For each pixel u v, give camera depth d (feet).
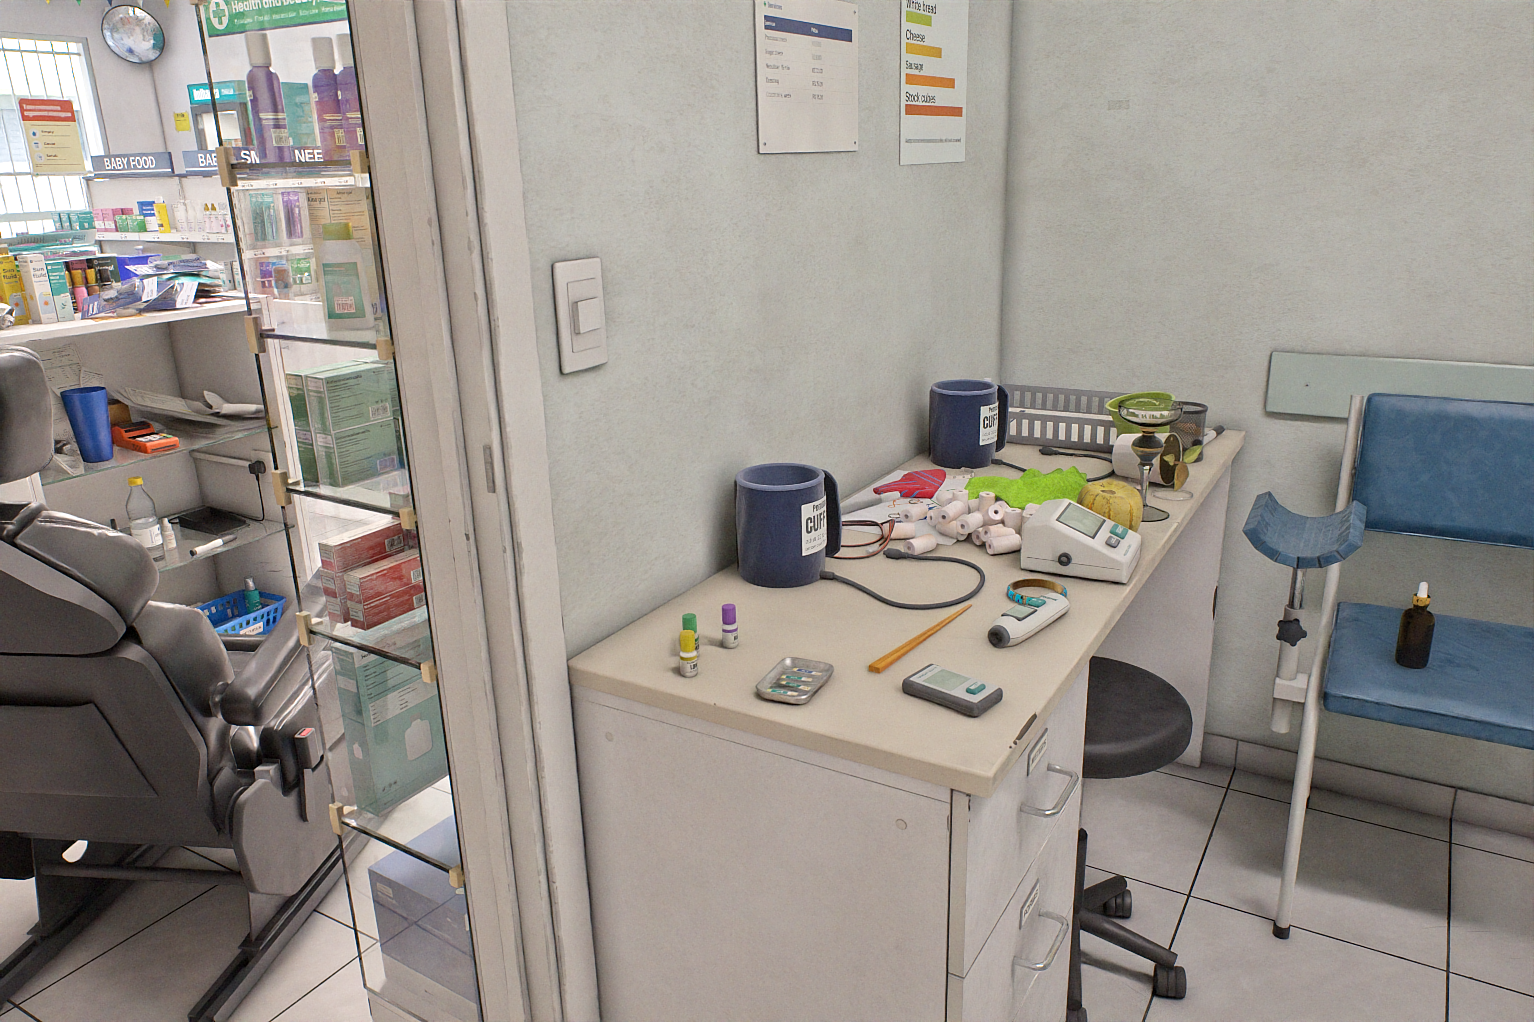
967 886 3.524
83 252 8.785
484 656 4.009
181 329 9.836
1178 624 7.750
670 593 4.760
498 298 3.602
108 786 5.525
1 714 5.210
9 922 6.703
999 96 7.304
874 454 6.367
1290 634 6.012
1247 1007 5.750
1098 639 4.335
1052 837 4.424
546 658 4.051
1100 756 5.135
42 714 5.175
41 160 29.203
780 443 5.409
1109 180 7.292
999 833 3.758
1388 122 6.411
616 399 4.263
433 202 3.531
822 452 5.805
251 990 6.085
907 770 3.491
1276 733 7.738
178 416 8.866
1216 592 7.551
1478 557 6.792
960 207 6.982
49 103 29.189
